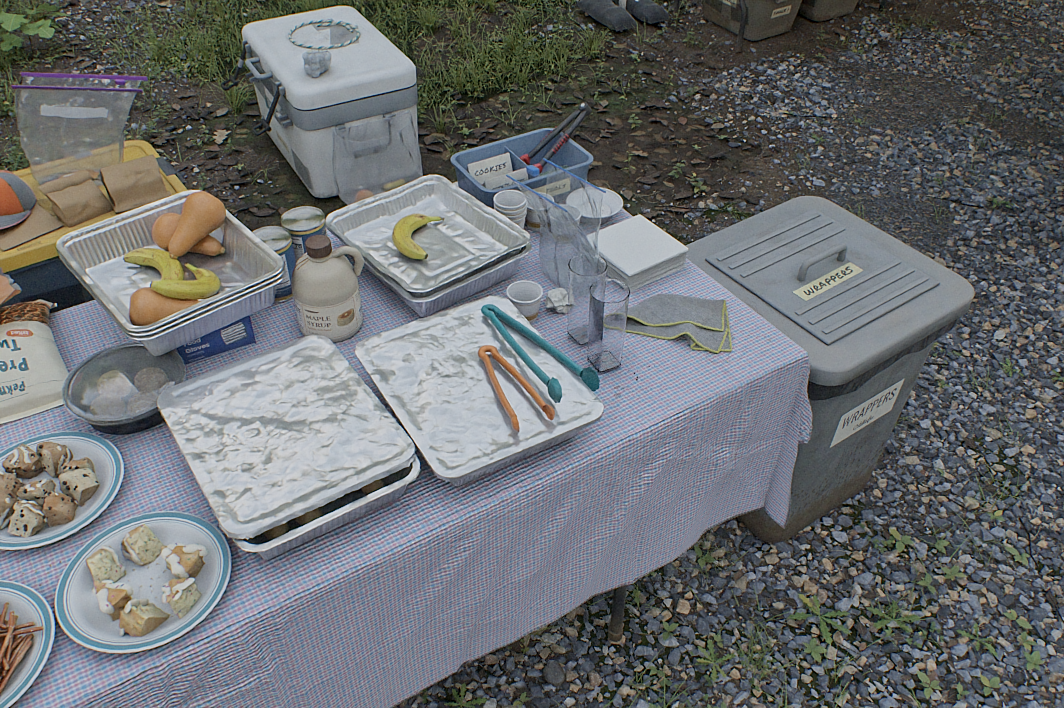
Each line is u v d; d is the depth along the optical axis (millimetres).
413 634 1423
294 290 1532
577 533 1506
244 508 1217
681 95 3937
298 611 1223
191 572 1205
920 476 2358
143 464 1376
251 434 1323
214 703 1232
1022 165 3509
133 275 1582
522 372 1433
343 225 1759
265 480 1257
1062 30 4474
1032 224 3209
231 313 1491
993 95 3957
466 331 1505
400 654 1436
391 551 1266
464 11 4501
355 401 1376
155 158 2683
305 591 1216
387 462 1279
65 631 1146
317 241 1507
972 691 1919
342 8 3516
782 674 1944
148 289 1443
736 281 1934
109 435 1420
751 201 3308
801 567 2144
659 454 1489
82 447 1384
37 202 2695
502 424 1350
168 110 3743
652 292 1695
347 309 1551
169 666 1150
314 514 1265
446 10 4433
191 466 1275
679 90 3980
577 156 1936
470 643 1538
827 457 2026
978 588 2108
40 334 1520
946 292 1915
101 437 1389
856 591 2097
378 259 1702
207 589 1202
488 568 1413
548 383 1378
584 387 1407
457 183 1966
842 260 1978
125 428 1403
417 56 4113
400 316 1639
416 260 1694
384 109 3171
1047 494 2311
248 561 1249
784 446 1717
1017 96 3951
